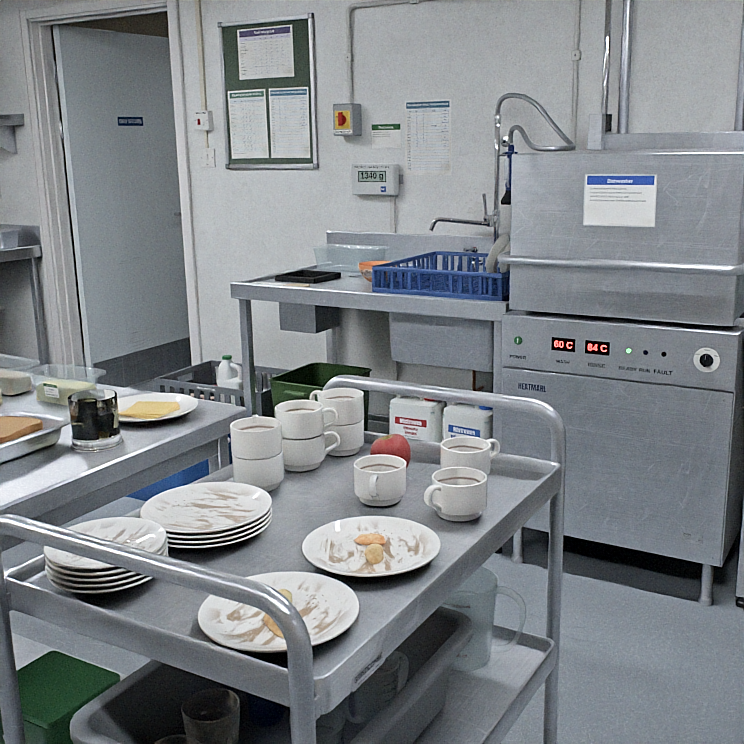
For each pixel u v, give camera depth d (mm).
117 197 5270
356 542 1284
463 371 3880
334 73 3882
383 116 3810
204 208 4399
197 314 4547
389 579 1187
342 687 960
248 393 3633
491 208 3656
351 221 3999
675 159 2563
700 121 3193
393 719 1211
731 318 2580
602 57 3313
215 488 1419
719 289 2579
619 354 2751
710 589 2823
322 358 4238
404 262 3447
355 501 1447
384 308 3191
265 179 4182
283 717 1443
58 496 1439
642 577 3021
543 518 3005
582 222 2735
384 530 1318
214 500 1388
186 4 4192
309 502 1446
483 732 1403
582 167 2700
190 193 4411
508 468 1578
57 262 5016
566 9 3341
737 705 2334
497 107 3455
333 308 3699
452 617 1458
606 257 2722
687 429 2701
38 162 4878
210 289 4491
